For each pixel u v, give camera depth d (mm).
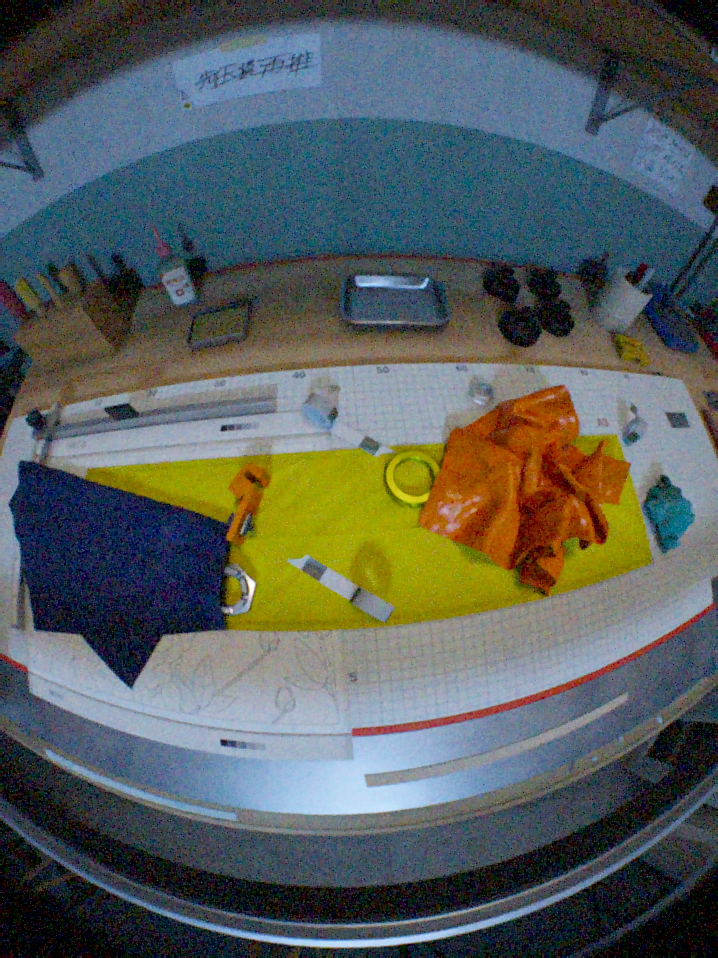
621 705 207
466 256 526
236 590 270
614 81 130
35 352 358
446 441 334
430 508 293
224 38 132
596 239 442
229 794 182
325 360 400
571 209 394
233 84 207
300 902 57
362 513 302
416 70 209
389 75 219
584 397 363
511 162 334
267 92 231
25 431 343
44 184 228
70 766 169
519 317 411
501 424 315
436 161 350
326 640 255
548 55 137
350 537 292
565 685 227
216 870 491
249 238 464
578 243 461
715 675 202
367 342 414
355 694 235
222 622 240
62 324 331
